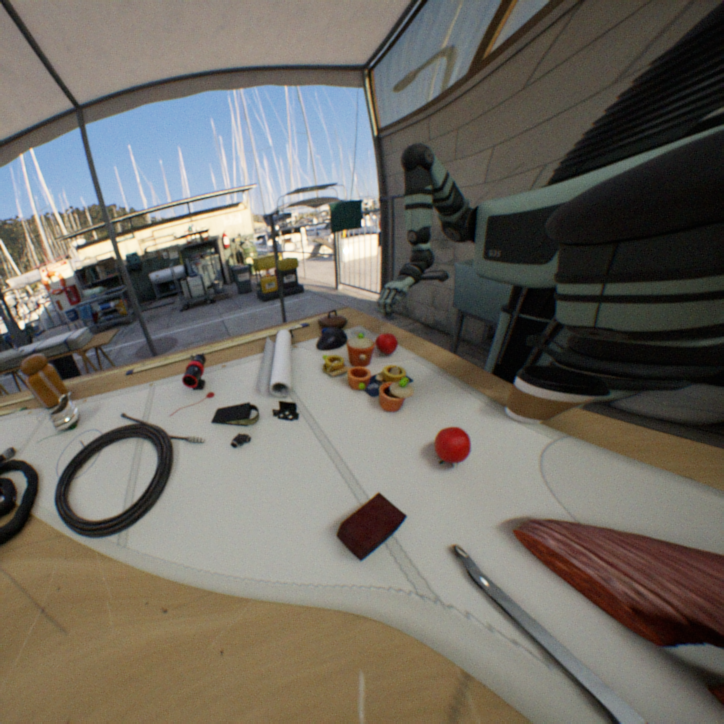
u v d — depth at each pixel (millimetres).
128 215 4923
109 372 921
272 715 144
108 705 161
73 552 283
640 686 151
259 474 386
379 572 197
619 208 185
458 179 1273
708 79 291
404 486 289
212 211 6000
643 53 800
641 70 800
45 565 258
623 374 273
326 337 714
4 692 184
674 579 163
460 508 224
